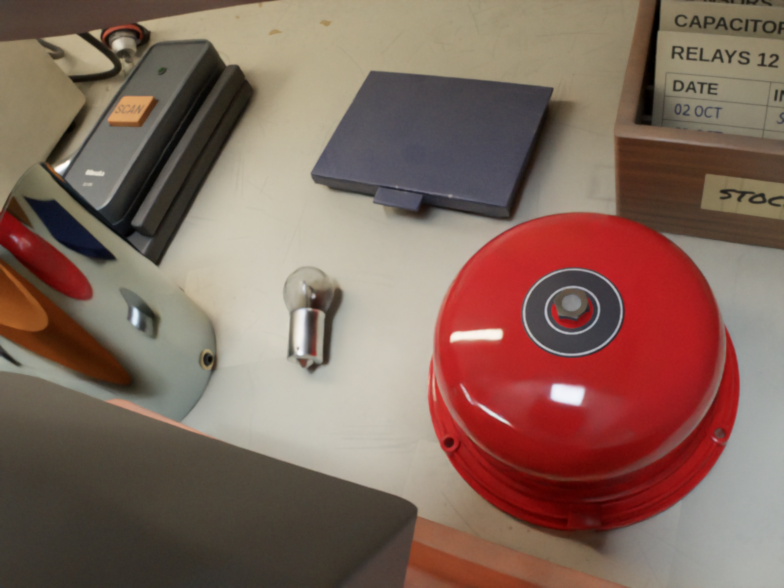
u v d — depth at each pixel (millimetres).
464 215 311
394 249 313
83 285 230
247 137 385
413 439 264
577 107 325
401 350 285
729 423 225
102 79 465
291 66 407
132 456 54
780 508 210
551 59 346
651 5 263
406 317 293
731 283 256
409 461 260
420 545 175
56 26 67
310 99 385
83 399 76
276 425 284
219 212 360
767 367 236
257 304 320
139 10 62
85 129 444
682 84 244
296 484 56
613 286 209
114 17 66
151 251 345
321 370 292
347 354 292
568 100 328
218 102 373
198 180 370
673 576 211
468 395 212
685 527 217
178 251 354
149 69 385
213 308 327
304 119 378
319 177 333
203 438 68
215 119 373
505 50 360
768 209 238
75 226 227
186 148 357
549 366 203
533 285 217
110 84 464
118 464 51
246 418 290
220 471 56
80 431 59
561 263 219
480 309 222
